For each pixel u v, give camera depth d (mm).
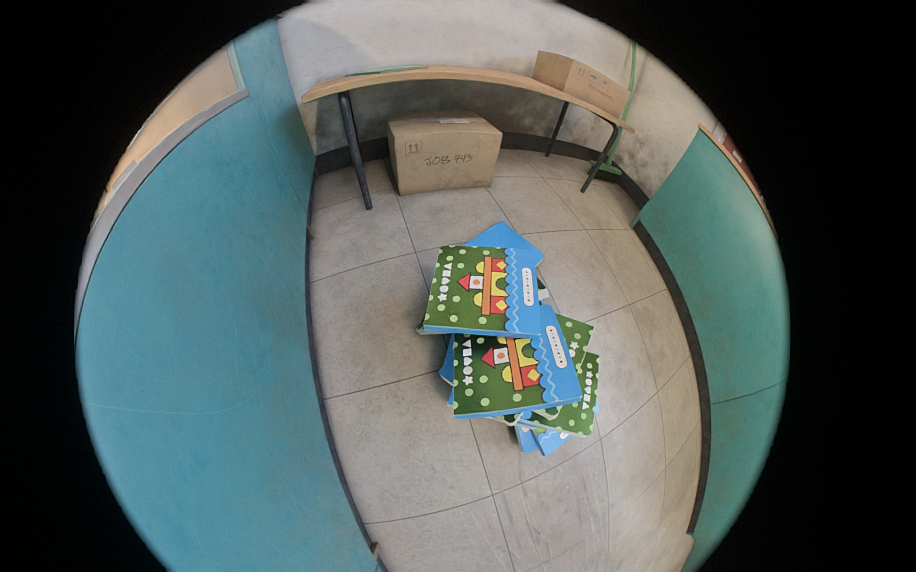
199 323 139
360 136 631
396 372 500
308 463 266
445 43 263
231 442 141
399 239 614
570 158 872
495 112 616
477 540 372
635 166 643
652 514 324
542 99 518
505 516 394
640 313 563
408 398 483
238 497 112
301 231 472
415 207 658
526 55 285
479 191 694
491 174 644
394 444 451
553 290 573
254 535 98
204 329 145
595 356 382
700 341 444
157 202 56
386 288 564
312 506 219
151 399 61
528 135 745
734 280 209
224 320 181
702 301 408
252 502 126
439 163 574
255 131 202
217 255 172
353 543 252
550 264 601
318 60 226
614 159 759
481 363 333
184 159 69
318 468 286
